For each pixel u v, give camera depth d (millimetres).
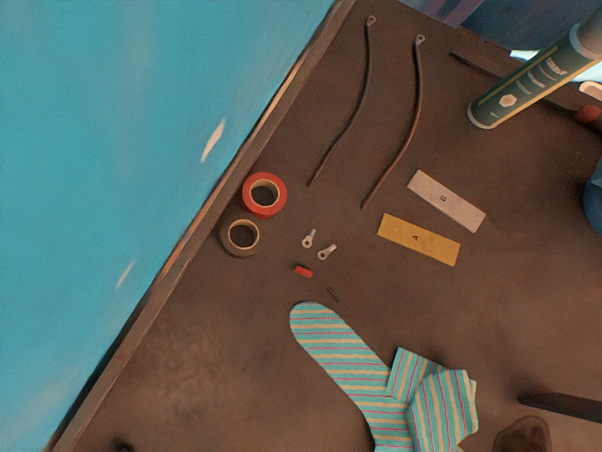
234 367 415
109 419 402
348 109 487
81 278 159
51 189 93
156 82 114
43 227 101
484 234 452
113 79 90
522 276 442
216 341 421
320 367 416
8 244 89
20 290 110
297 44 374
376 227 453
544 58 386
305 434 401
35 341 150
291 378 413
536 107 491
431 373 413
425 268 442
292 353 419
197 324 425
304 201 459
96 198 123
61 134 84
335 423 404
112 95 94
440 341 424
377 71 500
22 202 85
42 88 69
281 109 430
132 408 405
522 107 436
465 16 841
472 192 464
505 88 432
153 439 398
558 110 491
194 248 393
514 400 411
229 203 457
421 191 460
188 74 136
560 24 1159
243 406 406
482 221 456
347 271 440
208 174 323
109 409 404
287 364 417
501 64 505
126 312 346
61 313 161
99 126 97
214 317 427
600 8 338
